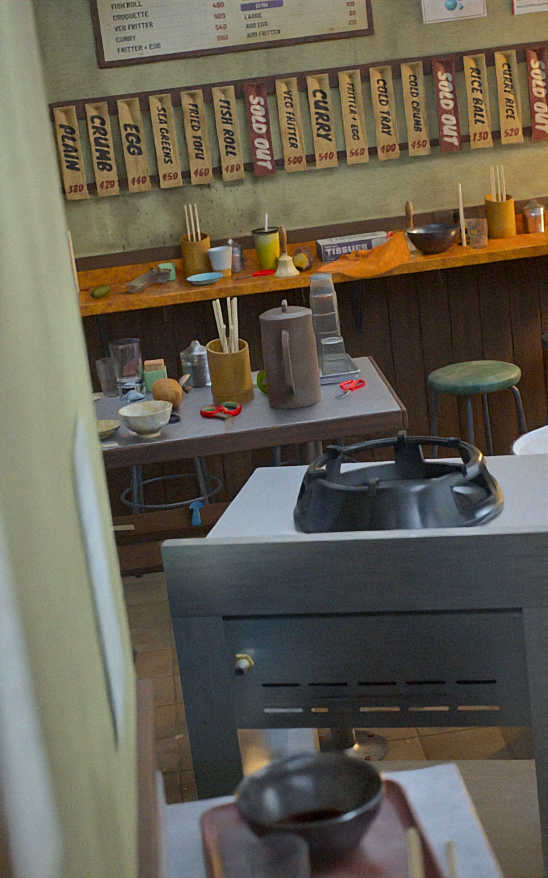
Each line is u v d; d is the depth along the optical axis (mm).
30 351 1262
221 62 5395
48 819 921
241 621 2850
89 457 1797
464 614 2756
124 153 5419
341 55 5420
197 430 3607
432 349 5711
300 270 5360
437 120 5478
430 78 5464
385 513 2943
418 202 5571
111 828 1411
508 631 2748
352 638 2814
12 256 1222
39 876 857
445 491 2958
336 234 5558
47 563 1169
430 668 2799
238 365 3760
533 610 2728
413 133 5477
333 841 1861
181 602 2864
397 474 3302
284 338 3589
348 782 1991
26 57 1666
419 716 2830
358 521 2958
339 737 4040
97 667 1501
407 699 2826
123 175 5466
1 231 1165
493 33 5442
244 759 2951
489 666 2774
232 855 1956
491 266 5650
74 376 1733
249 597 2833
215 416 3693
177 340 5629
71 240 5509
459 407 5775
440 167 5546
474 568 2728
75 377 1747
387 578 2767
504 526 2728
